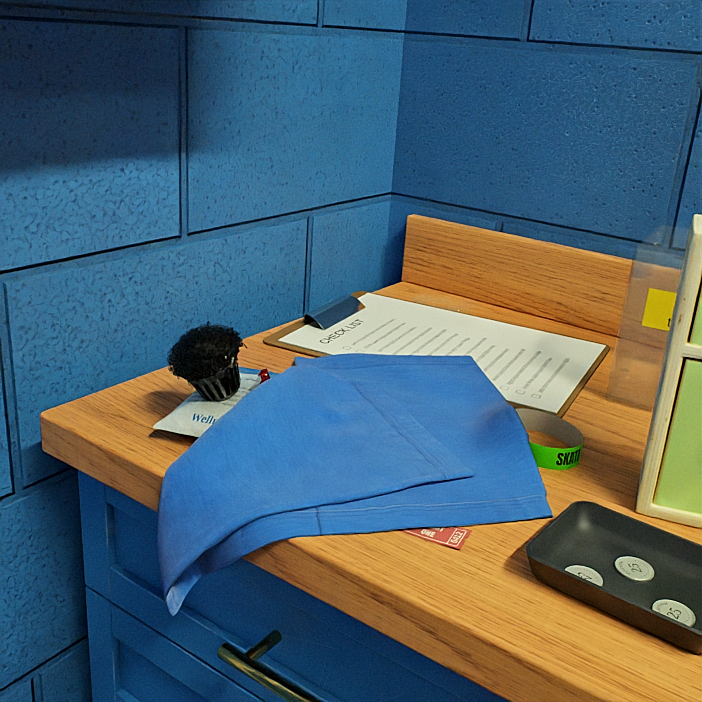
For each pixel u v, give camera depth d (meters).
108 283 0.764
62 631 0.834
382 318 0.953
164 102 0.761
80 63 0.679
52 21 0.649
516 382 0.802
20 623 0.786
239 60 0.823
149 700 0.771
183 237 0.825
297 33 0.881
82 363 0.764
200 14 0.768
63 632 0.836
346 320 0.938
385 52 1.019
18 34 0.630
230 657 0.591
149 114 0.750
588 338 0.950
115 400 0.717
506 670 0.465
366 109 1.018
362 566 0.520
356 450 0.644
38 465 0.754
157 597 0.704
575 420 0.741
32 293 0.700
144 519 0.685
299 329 0.900
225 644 0.599
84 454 0.663
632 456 0.684
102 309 0.766
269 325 0.976
